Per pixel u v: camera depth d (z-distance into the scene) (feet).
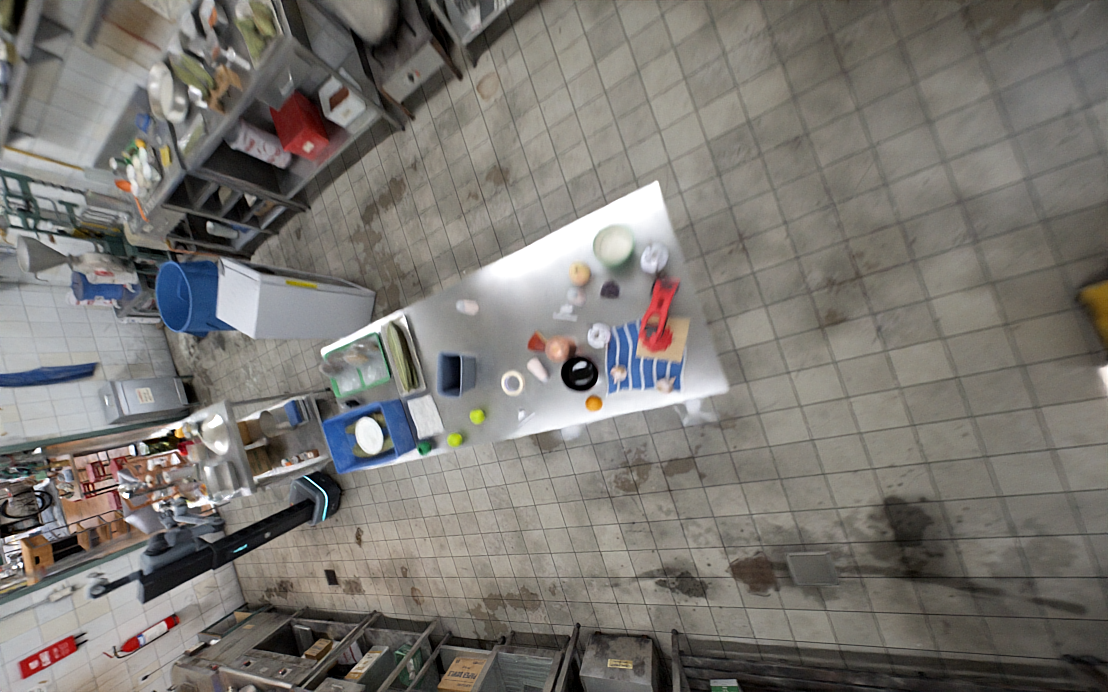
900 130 4.498
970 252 4.357
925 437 4.733
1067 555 4.299
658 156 5.739
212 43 6.043
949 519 4.723
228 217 9.121
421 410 5.093
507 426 4.496
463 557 8.627
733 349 5.594
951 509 4.703
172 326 8.665
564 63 6.216
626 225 3.301
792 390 5.318
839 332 4.997
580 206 6.386
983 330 4.386
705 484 6.010
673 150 5.636
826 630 5.487
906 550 4.955
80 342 12.198
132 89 6.955
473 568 8.527
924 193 4.471
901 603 5.048
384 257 8.612
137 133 7.747
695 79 5.395
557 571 7.500
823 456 5.246
